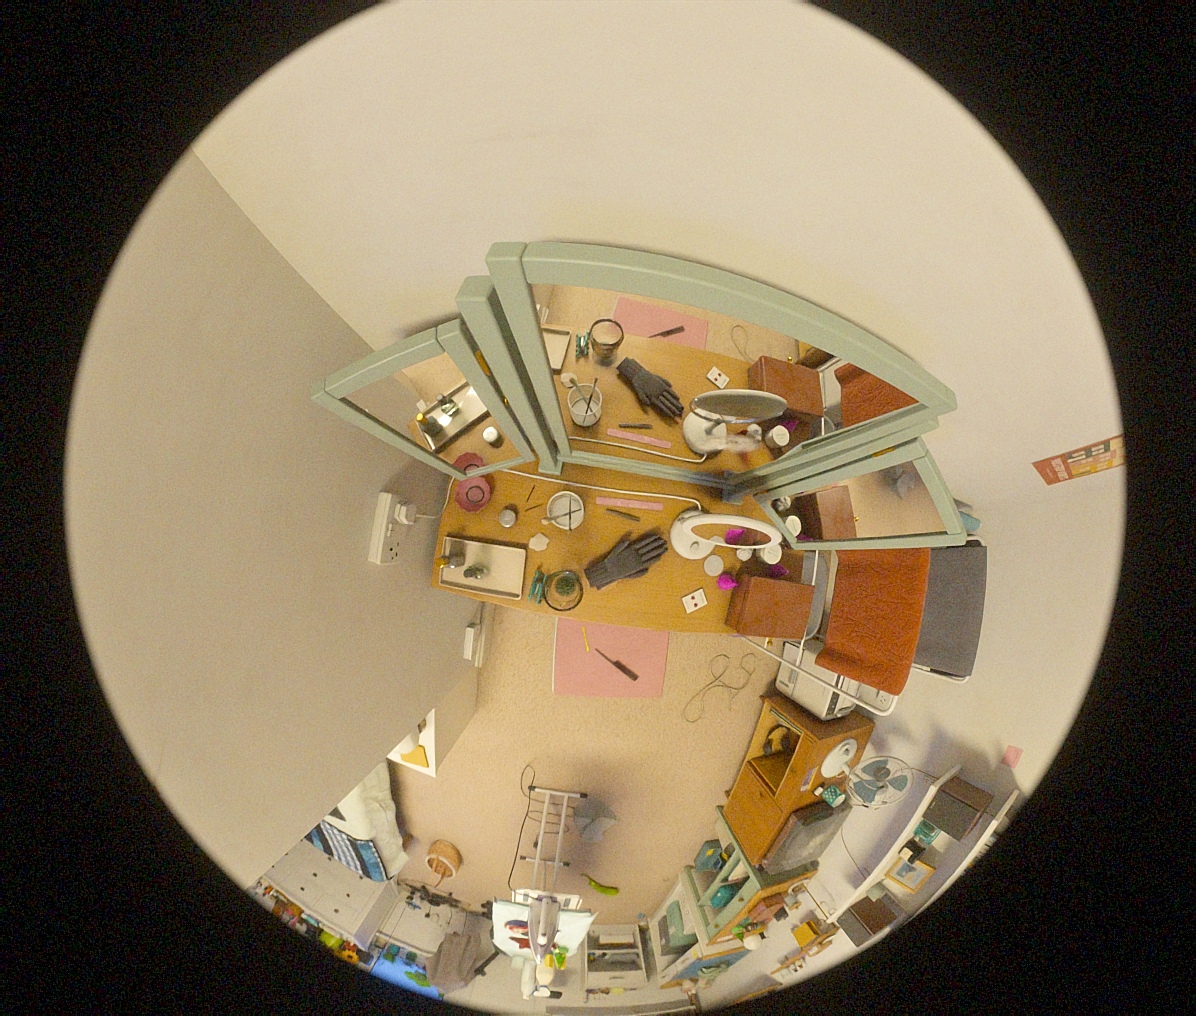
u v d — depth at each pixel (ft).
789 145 0.283
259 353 0.654
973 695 1.202
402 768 3.988
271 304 0.623
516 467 2.599
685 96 0.247
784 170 0.350
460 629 3.405
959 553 1.892
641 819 3.961
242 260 0.395
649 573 2.476
